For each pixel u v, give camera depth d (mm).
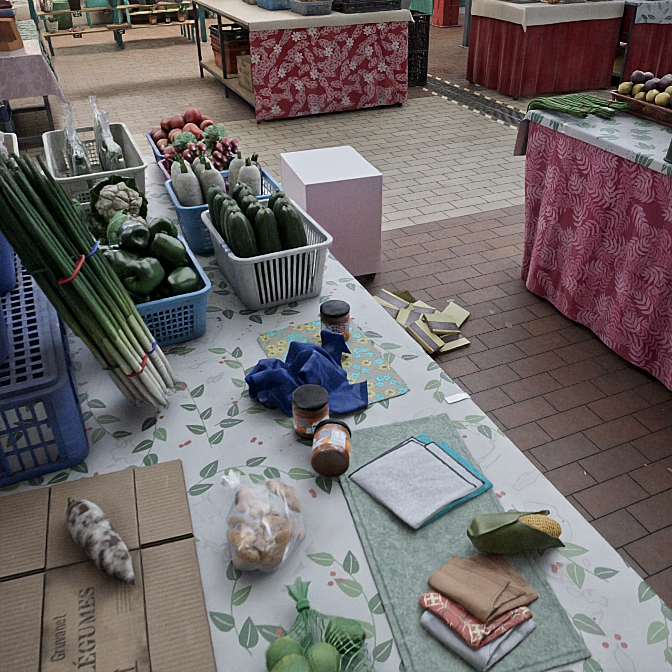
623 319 2835
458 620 874
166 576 957
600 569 965
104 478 1122
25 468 1130
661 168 2488
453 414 1264
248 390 1334
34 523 1041
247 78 6403
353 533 1029
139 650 860
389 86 6428
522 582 941
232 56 7013
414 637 877
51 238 1012
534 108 3171
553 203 3099
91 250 1105
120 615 903
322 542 1015
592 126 2884
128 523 1040
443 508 1049
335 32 5984
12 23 5167
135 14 11486
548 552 992
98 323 1117
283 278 1568
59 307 1113
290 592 912
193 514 1065
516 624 879
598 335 3028
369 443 1195
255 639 881
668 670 833
